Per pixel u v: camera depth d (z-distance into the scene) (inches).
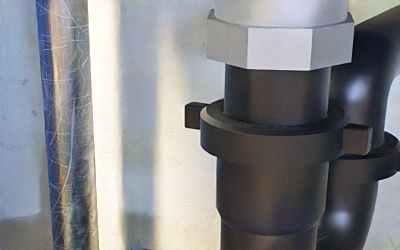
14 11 33.21
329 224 16.34
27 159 35.95
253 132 12.20
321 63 11.87
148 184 33.68
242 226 13.23
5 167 36.68
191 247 33.98
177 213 33.61
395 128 28.28
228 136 12.39
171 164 32.81
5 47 34.11
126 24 31.23
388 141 16.34
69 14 27.43
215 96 30.79
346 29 11.95
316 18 11.66
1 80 34.87
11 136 35.83
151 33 30.92
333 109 13.18
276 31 11.56
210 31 12.16
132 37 31.34
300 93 12.25
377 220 29.90
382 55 15.66
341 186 16.16
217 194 13.53
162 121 32.21
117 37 31.62
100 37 31.95
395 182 29.04
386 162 15.82
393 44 16.06
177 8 30.06
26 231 37.65
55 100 28.69
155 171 33.28
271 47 11.66
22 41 33.62
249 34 11.61
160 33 30.75
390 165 15.95
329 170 15.70
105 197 34.90
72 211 30.47
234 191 13.04
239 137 12.29
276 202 12.86
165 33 30.66
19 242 38.11
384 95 15.71
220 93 30.65
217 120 12.59
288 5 11.48
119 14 31.19
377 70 15.52
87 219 30.84
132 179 33.93
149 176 33.50
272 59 11.74
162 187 33.43
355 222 16.44
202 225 33.31
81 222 30.75
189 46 30.45
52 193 30.47
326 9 11.68
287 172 12.66
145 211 34.28
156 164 33.12
